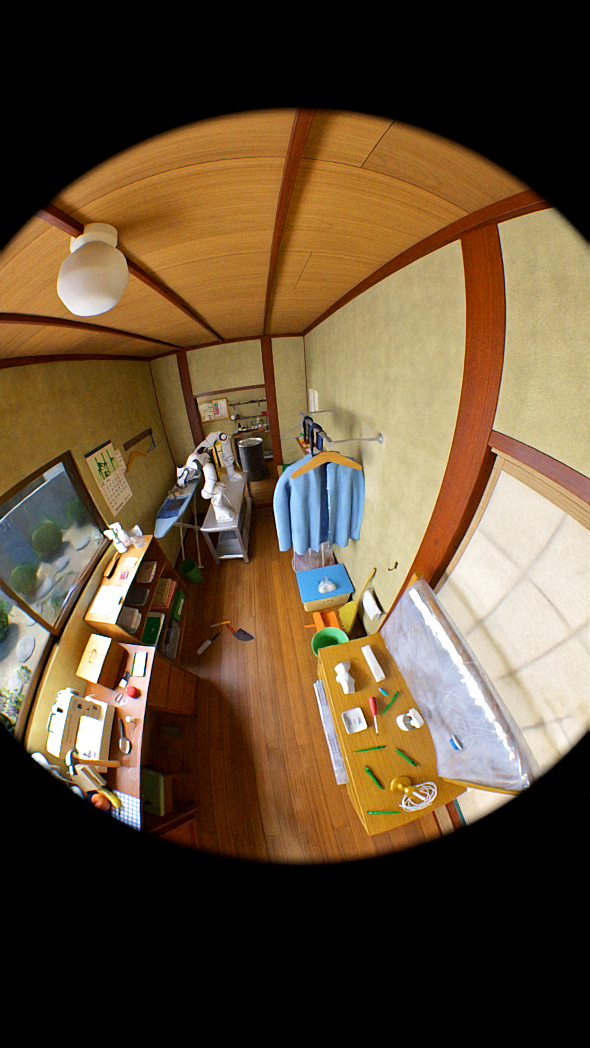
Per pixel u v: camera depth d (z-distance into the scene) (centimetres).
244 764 64.8
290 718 96.8
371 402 103.8
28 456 58.2
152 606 140.3
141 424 186.0
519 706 21.6
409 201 18.6
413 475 79.7
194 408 235.7
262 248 45.0
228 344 206.9
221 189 16.6
